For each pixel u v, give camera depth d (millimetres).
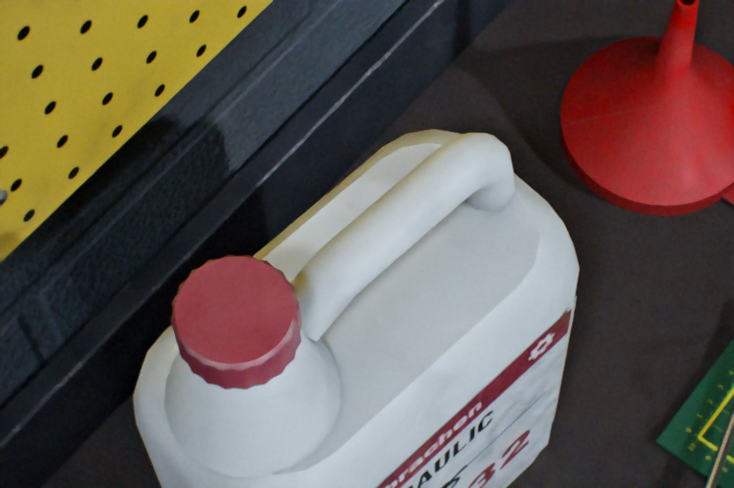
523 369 749
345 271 658
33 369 845
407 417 691
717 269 947
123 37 681
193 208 883
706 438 900
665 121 936
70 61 661
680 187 949
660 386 917
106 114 707
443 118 994
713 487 877
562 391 917
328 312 661
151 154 810
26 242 764
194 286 624
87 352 849
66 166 706
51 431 864
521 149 984
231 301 621
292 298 621
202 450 669
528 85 1003
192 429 664
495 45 1016
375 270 665
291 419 656
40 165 689
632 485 892
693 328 932
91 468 901
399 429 690
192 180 863
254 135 890
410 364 692
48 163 693
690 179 948
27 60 636
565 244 725
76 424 884
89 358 850
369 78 923
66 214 779
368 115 953
